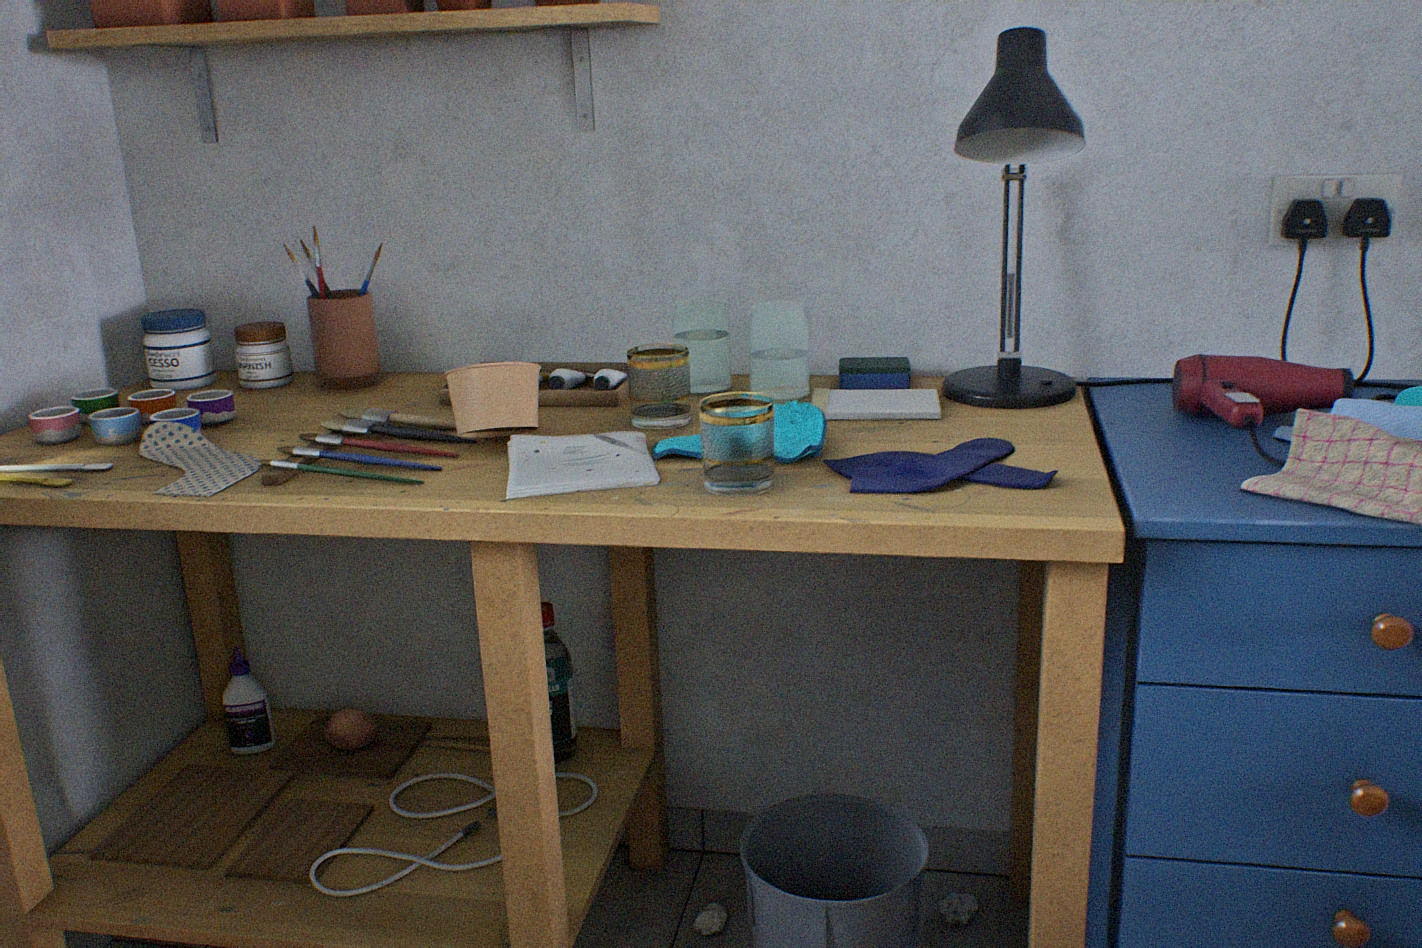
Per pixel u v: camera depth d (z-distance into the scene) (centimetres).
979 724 194.9
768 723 201.8
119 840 178.9
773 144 174.4
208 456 153.5
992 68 166.1
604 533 129.6
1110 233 169.6
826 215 176.0
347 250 191.1
